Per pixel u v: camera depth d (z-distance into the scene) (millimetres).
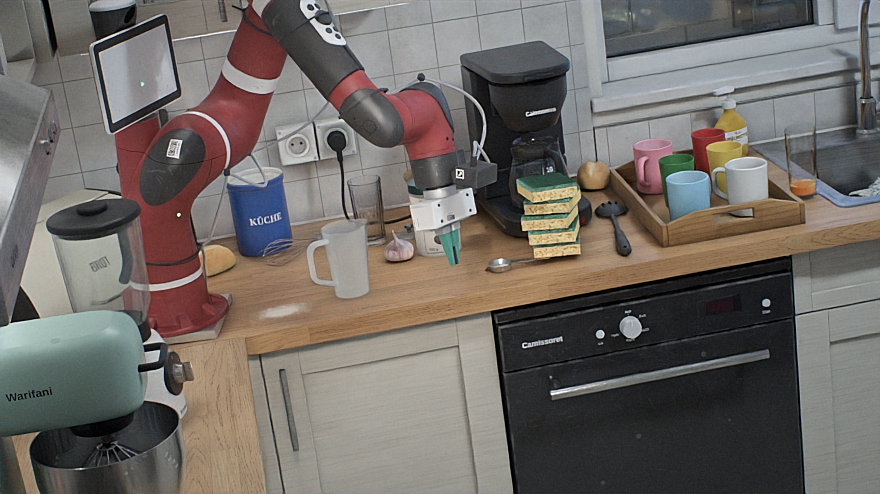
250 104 2861
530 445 3014
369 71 3333
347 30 3298
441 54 3350
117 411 1960
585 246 3036
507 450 3021
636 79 3571
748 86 3490
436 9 3319
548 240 2949
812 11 3648
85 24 2879
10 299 1125
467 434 3004
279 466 3031
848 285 3057
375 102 2509
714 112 3504
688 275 2981
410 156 2639
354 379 2927
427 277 2983
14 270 1168
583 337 2960
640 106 3478
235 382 2614
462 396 2978
